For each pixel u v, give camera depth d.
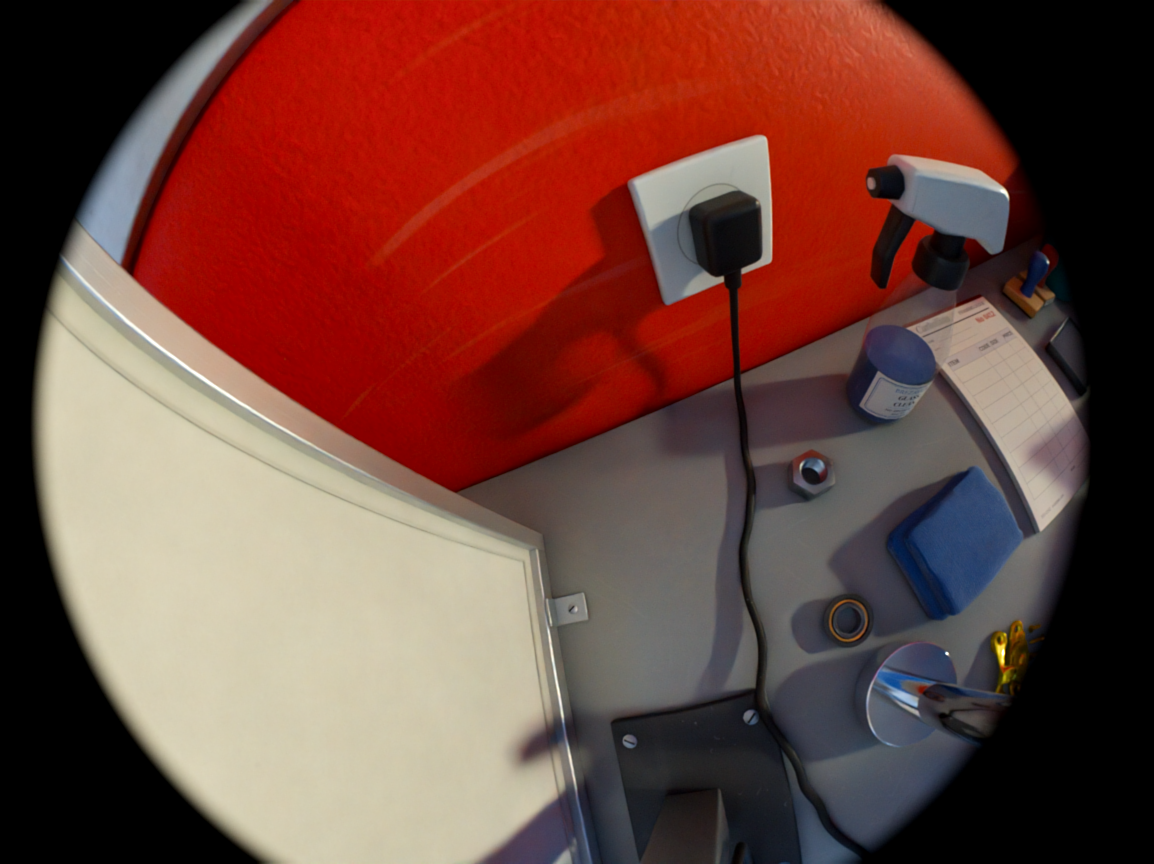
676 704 0.153
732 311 0.178
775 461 0.207
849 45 0.058
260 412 0.084
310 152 0.089
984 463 0.116
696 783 0.114
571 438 0.304
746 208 0.118
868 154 0.109
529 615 0.203
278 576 0.076
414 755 0.081
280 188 0.095
